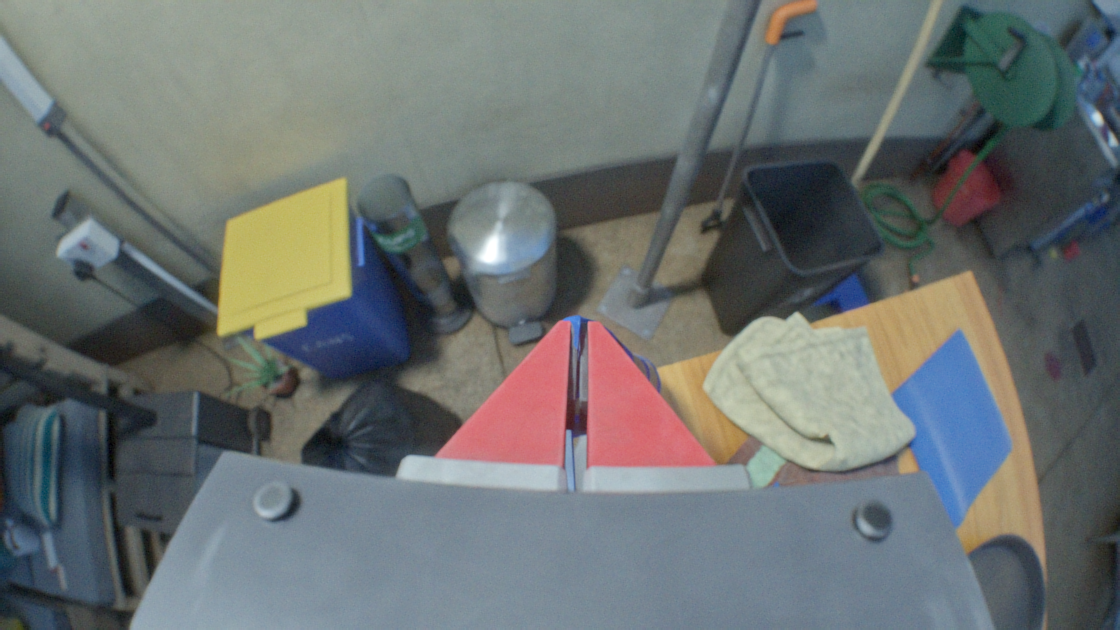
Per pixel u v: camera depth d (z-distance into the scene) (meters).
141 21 0.388
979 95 0.754
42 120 0.340
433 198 1.119
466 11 0.649
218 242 0.971
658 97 0.963
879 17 0.737
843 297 1.337
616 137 1.073
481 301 1.175
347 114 0.783
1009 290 1.361
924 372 0.348
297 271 0.792
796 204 1.107
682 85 0.936
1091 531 0.933
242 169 0.798
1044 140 0.915
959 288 0.386
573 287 1.351
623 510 0.053
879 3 0.694
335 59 0.654
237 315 0.768
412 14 0.623
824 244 1.076
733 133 1.140
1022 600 0.254
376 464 0.897
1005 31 0.557
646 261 1.080
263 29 0.534
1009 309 1.330
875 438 0.275
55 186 0.532
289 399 1.240
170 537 1.071
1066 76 0.503
